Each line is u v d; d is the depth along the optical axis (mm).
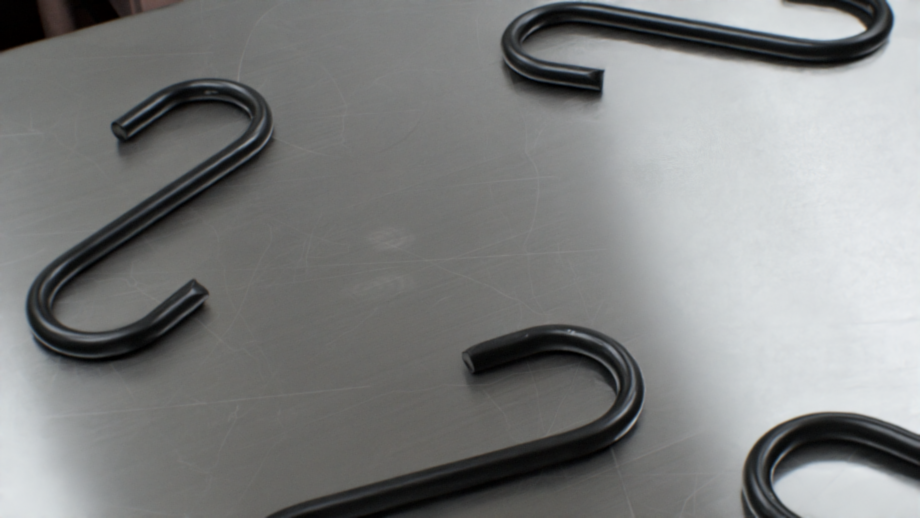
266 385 376
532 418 364
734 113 449
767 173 428
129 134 451
